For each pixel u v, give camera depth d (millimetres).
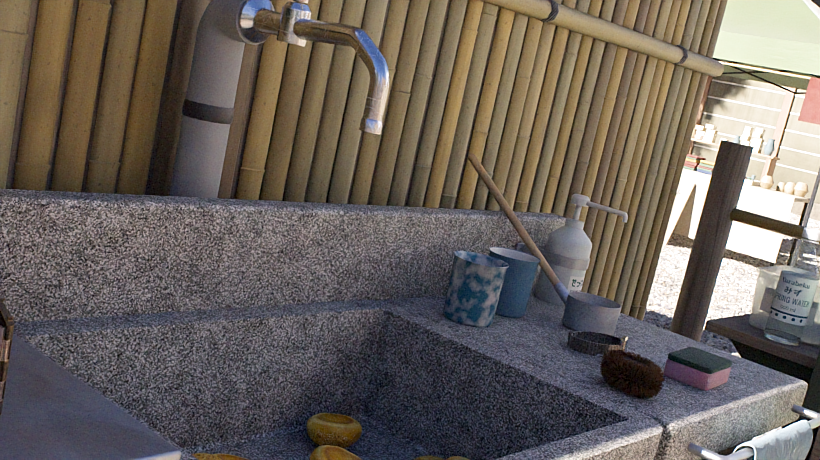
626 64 2039
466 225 1539
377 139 1526
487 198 1808
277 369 1246
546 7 1718
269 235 1229
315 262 1306
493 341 1328
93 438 639
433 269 1507
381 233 1391
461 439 1280
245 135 1338
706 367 1311
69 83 1117
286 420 1282
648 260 2369
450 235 1515
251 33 1133
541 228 1709
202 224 1145
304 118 1401
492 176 1800
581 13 1816
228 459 1083
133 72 1181
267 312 1229
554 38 1822
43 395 688
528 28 1750
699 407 1232
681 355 1346
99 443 634
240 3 1122
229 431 1209
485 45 1665
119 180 1205
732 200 2394
